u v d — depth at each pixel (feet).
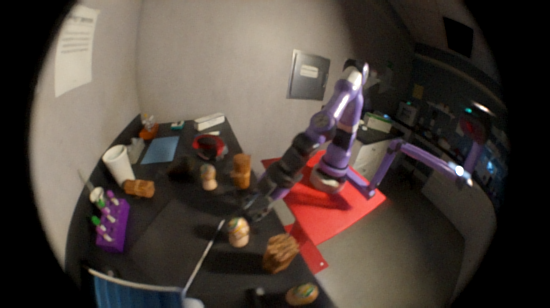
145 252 0.646
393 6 3.030
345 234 3.899
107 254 0.440
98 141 0.968
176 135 2.267
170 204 1.107
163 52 2.041
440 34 2.223
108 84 1.088
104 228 0.537
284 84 3.533
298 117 4.231
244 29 2.479
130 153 1.417
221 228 1.059
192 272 0.661
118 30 0.888
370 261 2.911
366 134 3.519
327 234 1.215
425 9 1.617
